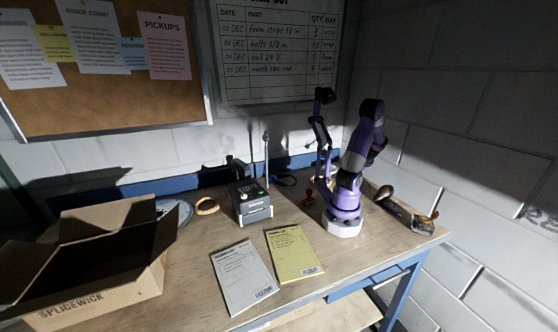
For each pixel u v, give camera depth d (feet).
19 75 2.100
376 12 2.949
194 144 3.109
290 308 1.754
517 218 1.971
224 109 3.057
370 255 2.170
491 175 2.083
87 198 2.805
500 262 2.142
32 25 1.992
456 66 2.194
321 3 2.909
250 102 3.128
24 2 1.917
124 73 2.405
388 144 3.162
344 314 3.641
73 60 2.200
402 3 2.592
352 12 3.158
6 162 2.386
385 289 3.789
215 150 3.274
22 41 2.011
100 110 2.471
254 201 2.495
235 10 2.567
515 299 2.083
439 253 2.728
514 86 1.826
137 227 2.091
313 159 4.027
